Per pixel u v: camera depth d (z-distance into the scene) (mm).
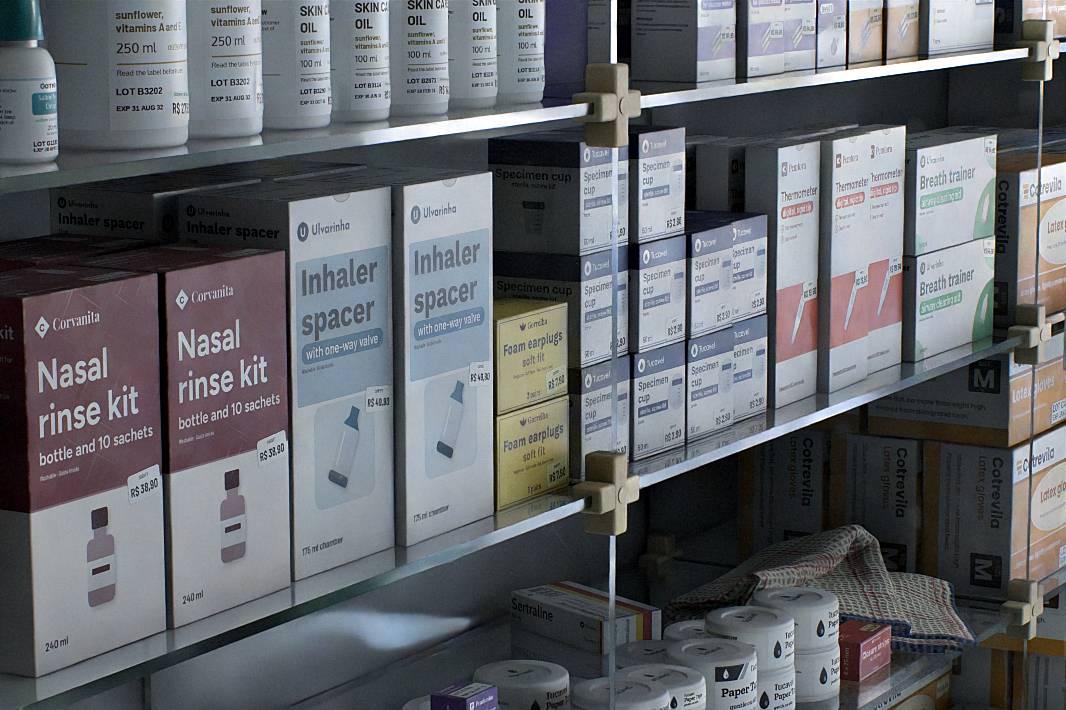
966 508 1993
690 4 1512
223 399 1160
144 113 1105
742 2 1554
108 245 1206
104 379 1093
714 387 1556
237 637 1676
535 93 1361
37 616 1068
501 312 1375
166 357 1125
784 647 1685
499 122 1890
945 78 2571
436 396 1301
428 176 1305
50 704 1528
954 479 1995
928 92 2539
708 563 2224
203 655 1647
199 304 1140
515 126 1909
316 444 1229
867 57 1716
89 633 1097
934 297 1823
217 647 1659
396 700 1837
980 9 1854
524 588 1971
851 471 2035
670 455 2151
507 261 1441
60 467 1073
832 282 1680
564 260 1424
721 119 2180
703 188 1642
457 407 1318
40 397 1059
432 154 1820
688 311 1523
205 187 1262
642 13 1528
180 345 1132
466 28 1311
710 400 1553
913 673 2153
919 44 1788
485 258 1330
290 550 1222
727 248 1557
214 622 1654
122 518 1110
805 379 1673
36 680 1516
